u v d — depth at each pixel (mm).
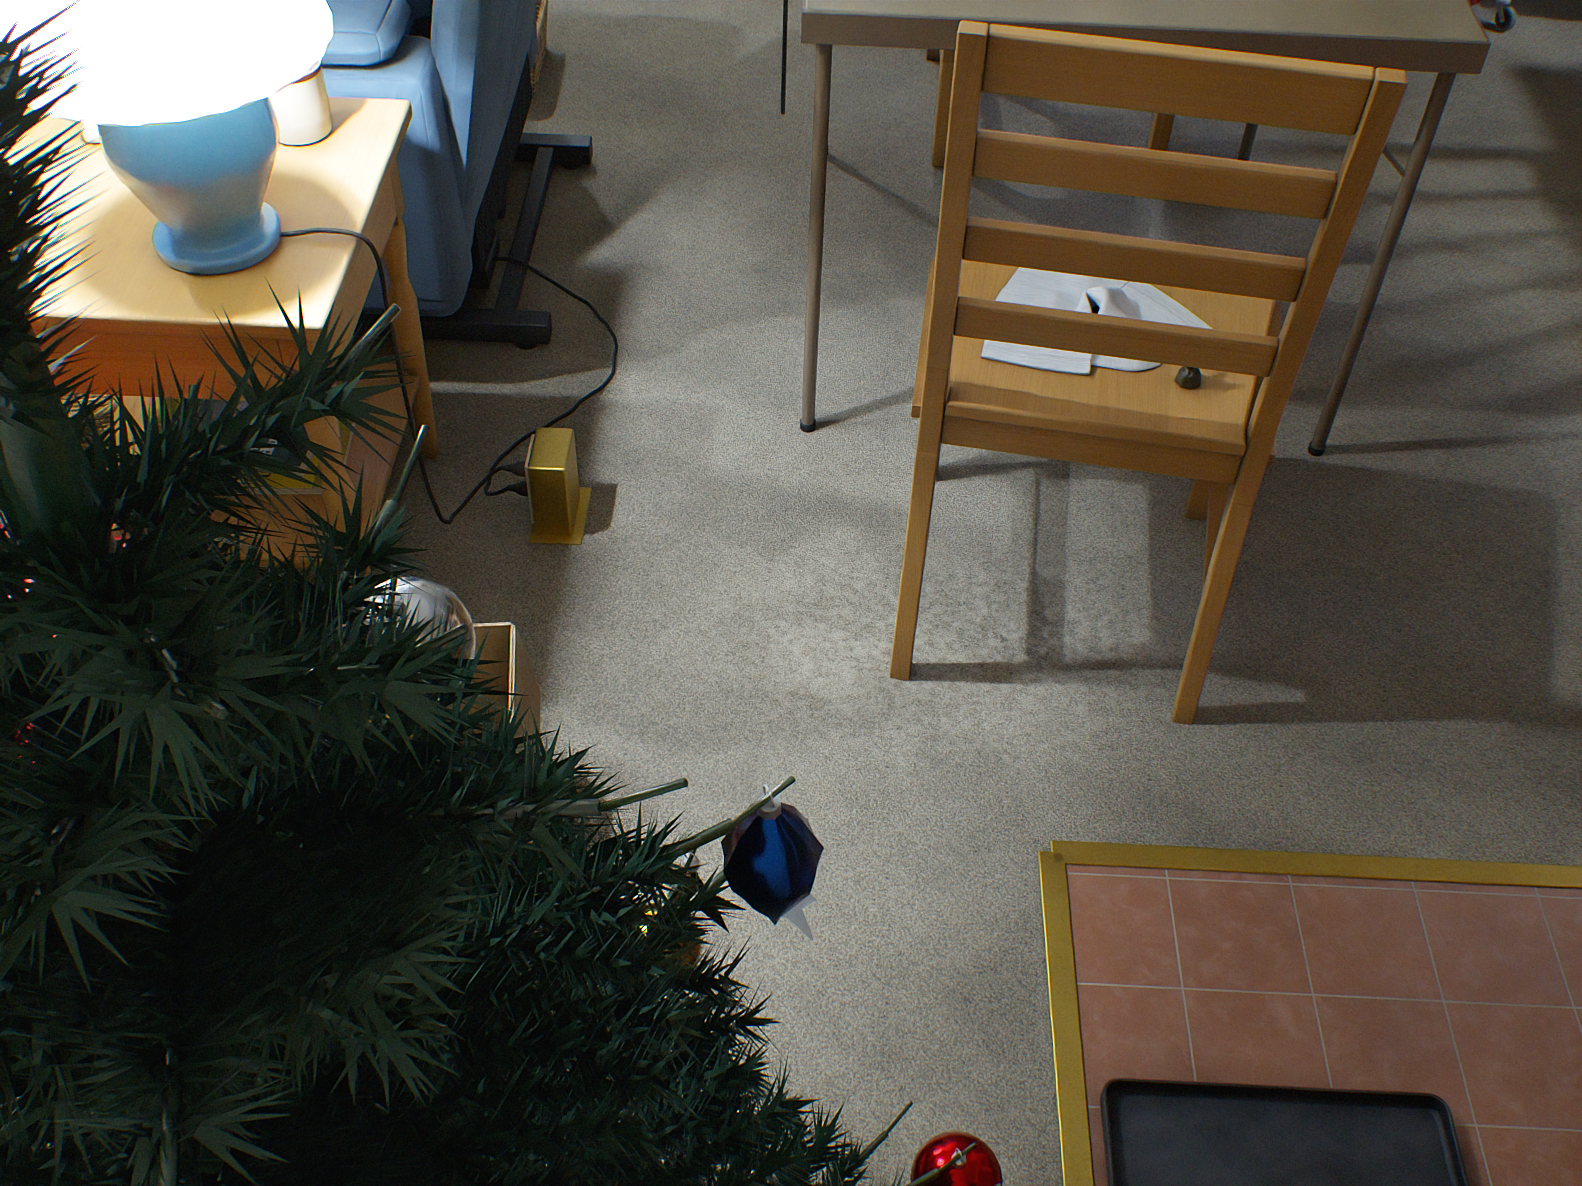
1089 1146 1757
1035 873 1999
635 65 3317
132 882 447
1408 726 2176
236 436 454
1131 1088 1798
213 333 1783
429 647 468
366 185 1961
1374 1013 1880
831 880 1983
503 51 2436
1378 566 2383
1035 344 1834
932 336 1841
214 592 419
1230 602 2325
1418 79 3369
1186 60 1498
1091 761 2121
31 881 418
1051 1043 1842
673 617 2274
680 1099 619
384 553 592
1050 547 2391
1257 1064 1832
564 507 2331
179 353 1837
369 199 1942
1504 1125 1790
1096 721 2167
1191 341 1787
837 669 2217
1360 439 2578
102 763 441
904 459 2515
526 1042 617
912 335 2729
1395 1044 1854
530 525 2391
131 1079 460
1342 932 1954
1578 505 2486
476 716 534
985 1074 1814
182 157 1695
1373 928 1959
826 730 2143
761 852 687
